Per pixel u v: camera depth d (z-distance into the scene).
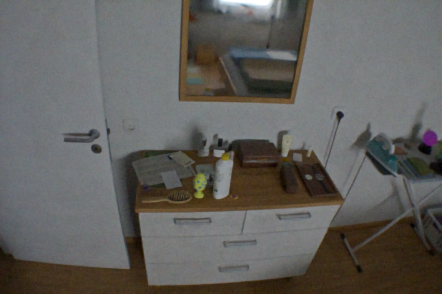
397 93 1.581
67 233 1.629
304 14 1.286
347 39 1.379
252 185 1.439
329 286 1.808
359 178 1.935
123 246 1.709
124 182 1.746
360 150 1.794
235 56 1.378
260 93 1.497
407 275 1.848
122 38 1.287
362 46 1.404
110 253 1.745
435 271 1.855
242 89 1.476
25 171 1.362
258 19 1.287
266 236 1.476
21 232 1.618
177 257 1.504
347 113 1.627
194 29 1.289
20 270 1.717
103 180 1.419
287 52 1.386
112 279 1.776
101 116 1.227
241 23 1.291
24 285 1.631
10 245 1.690
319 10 1.289
